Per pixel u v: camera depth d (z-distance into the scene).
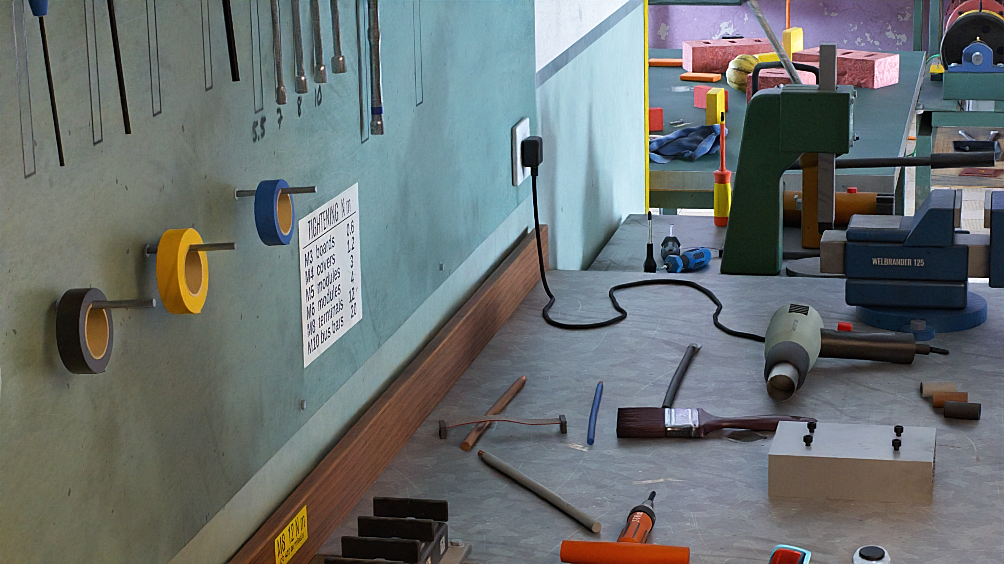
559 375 2.869
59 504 1.668
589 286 3.309
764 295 3.236
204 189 1.952
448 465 2.536
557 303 3.218
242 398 2.068
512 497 2.428
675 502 2.401
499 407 2.717
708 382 2.825
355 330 2.426
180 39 1.884
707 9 10.242
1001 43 7.703
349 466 2.383
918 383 2.801
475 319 2.940
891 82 5.612
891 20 10.079
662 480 2.470
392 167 2.554
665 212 6.363
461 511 2.389
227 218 2.012
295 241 2.209
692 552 2.258
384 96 2.512
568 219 3.717
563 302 3.223
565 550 2.220
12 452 1.585
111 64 1.740
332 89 2.316
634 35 4.323
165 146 1.858
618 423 2.618
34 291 1.613
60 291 1.658
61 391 1.666
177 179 1.887
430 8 2.701
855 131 5.011
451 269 2.845
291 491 2.288
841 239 3.081
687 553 2.197
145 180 1.817
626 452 2.566
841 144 3.506
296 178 2.206
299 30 2.124
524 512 2.381
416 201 2.664
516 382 2.806
